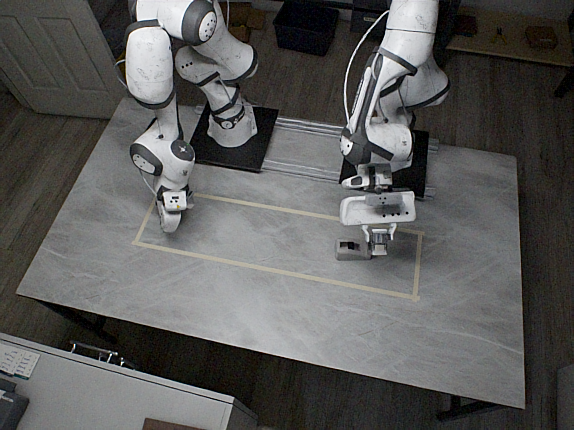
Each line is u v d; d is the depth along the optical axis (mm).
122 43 2670
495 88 2764
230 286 1356
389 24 934
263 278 1366
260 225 1461
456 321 1276
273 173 1564
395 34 921
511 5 2771
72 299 1350
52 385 1214
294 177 1555
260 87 2832
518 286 1323
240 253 1412
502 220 1440
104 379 1219
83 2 1973
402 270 1363
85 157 2590
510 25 2697
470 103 2705
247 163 1536
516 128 2593
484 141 2550
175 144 1163
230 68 1263
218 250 1420
